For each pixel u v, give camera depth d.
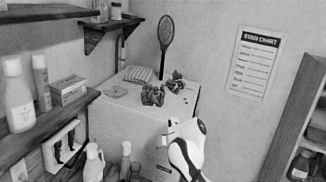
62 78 1.089
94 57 1.355
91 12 0.891
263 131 1.658
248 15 1.427
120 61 1.712
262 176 1.720
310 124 1.245
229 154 1.836
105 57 1.498
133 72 1.541
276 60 1.439
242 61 1.533
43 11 0.693
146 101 1.225
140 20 1.559
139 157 1.249
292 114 1.380
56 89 0.898
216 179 1.974
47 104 0.859
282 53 1.429
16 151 0.653
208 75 1.670
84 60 1.252
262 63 1.488
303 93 1.282
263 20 1.405
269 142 1.670
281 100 1.532
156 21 1.676
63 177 1.156
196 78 1.714
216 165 1.922
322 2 1.261
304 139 1.296
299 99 1.320
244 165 1.819
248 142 1.735
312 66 1.233
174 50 1.702
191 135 0.772
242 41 1.488
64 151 1.199
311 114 1.177
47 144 0.996
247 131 1.706
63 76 1.094
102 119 1.254
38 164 1.020
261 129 1.659
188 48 1.656
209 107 1.757
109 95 1.248
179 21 1.611
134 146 1.233
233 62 1.548
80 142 1.268
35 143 0.714
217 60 1.605
